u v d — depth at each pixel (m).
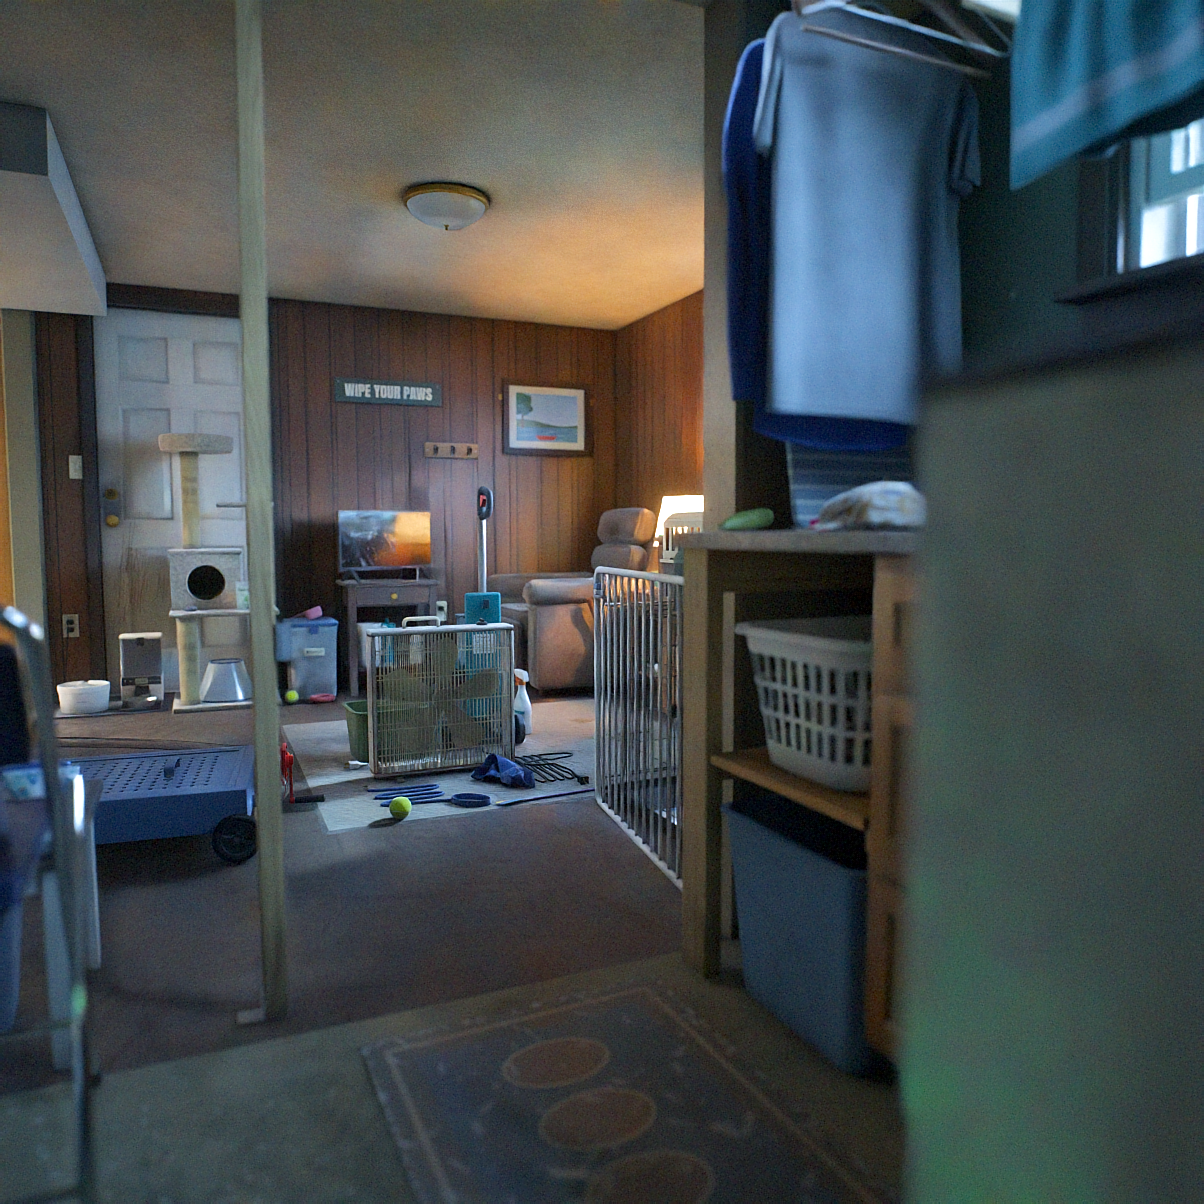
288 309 4.857
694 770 1.735
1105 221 1.481
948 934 0.483
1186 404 0.357
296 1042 1.511
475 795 2.883
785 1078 1.409
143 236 3.803
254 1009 1.611
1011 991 0.446
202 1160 1.220
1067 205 1.554
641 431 5.381
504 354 5.373
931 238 1.633
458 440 5.293
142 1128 1.286
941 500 0.478
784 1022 1.560
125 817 2.285
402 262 4.209
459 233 3.805
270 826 1.565
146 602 4.739
